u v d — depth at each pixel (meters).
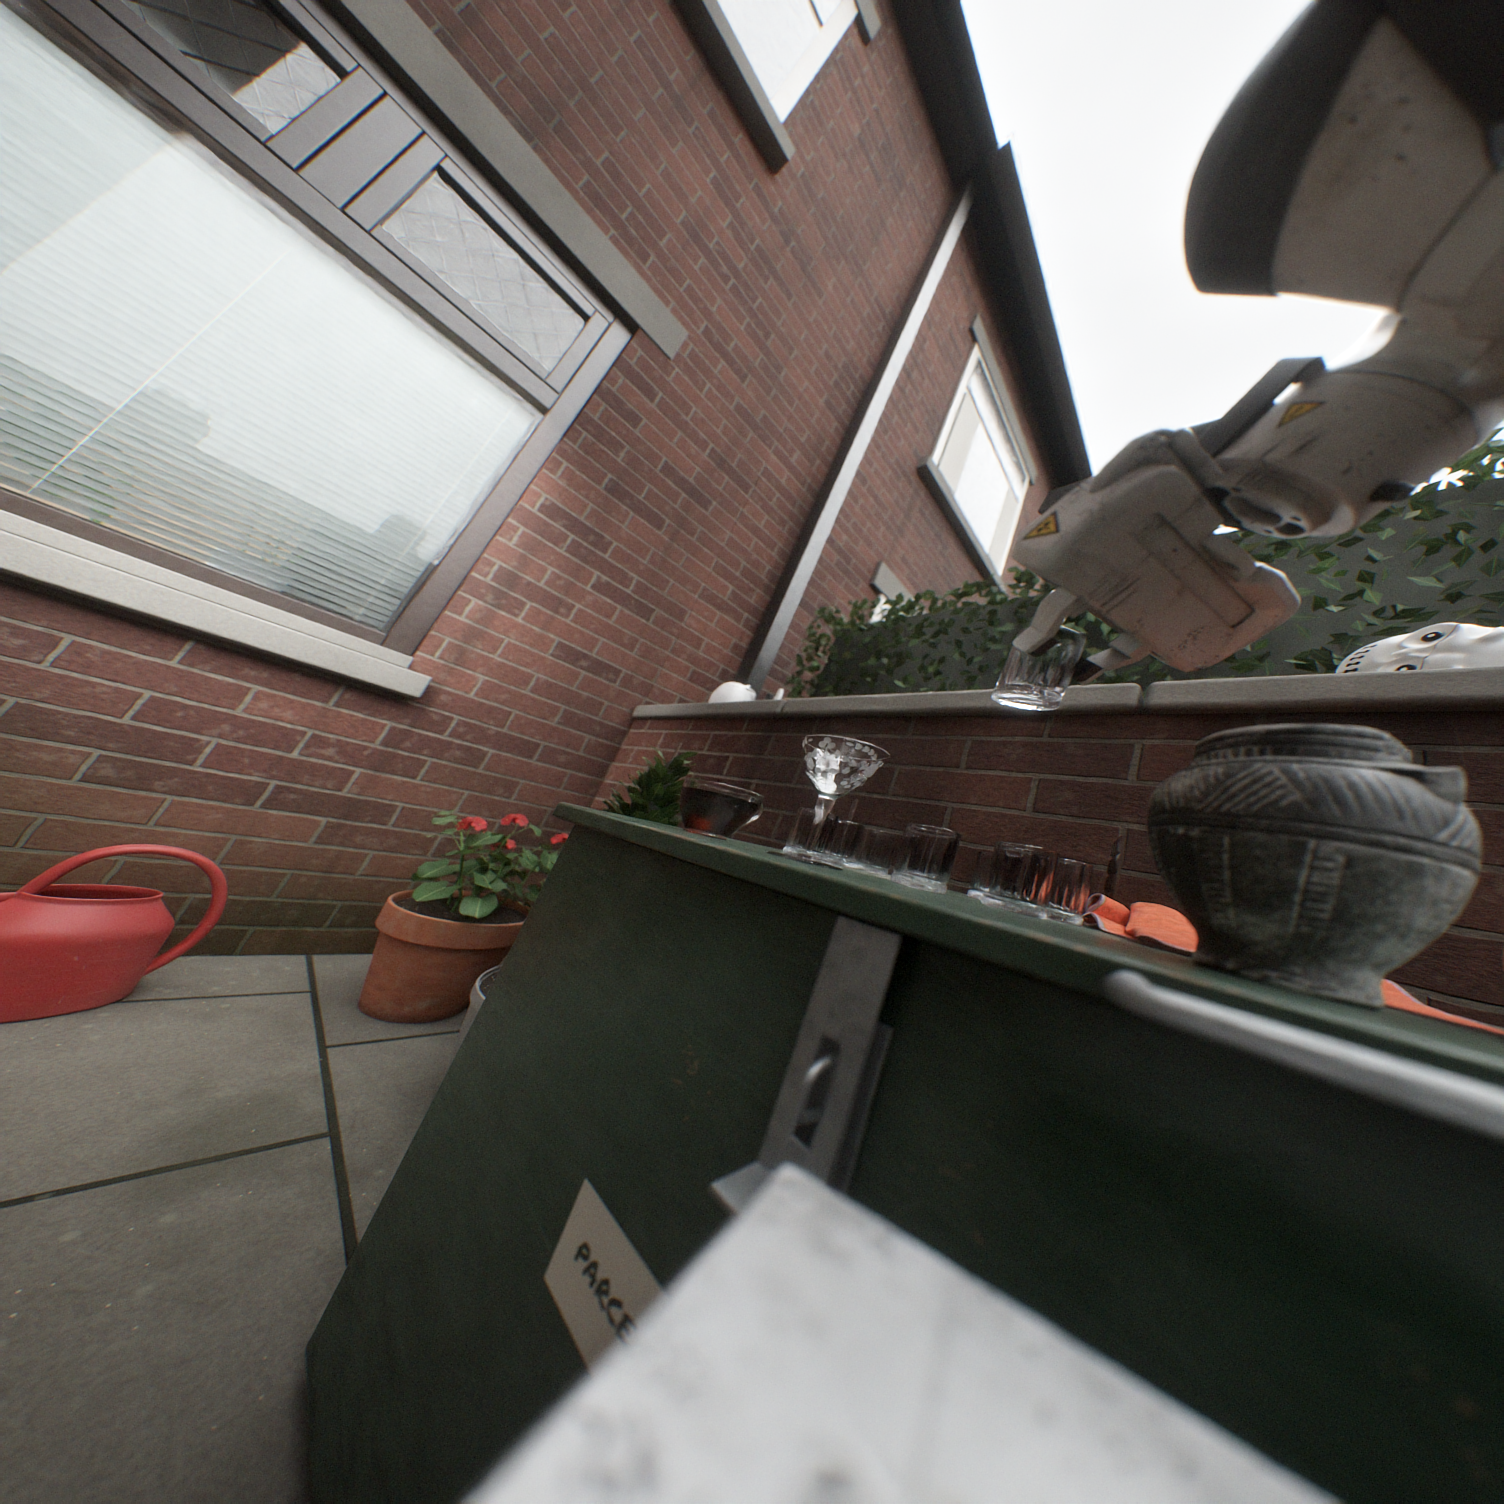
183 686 0.886
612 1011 0.322
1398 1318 0.114
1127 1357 0.134
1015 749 0.735
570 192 1.295
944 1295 0.089
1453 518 0.853
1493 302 0.163
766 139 1.714
